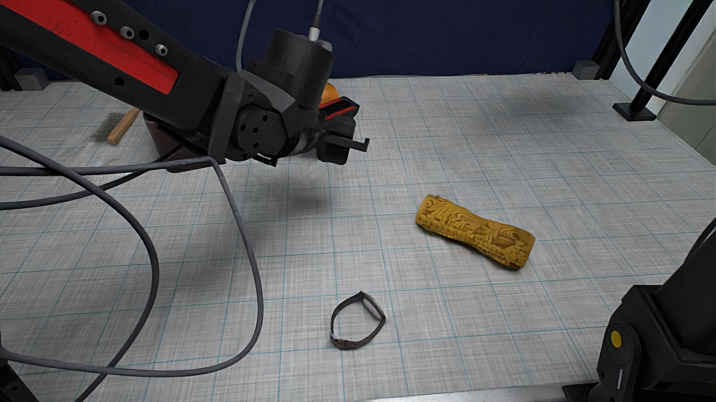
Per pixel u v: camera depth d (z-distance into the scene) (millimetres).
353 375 429
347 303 478
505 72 973
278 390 416
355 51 901
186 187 642
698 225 612
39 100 822
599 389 349
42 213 591
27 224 575
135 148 714
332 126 475
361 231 583
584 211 628
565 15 893
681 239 590
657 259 561
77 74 201
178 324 467
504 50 935
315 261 540
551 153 739
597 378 436
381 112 830
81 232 566
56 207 601
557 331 475
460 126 799
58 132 742
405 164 703
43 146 710
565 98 895
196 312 479
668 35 1469
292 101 328
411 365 439
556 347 460
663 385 288
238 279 515
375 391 418
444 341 461
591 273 539
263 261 537
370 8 841
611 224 608
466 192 653
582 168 708
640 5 850
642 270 546
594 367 445
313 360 440
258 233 574
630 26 878
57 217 586
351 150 729
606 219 616
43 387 413
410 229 588
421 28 882
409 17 864
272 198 629
